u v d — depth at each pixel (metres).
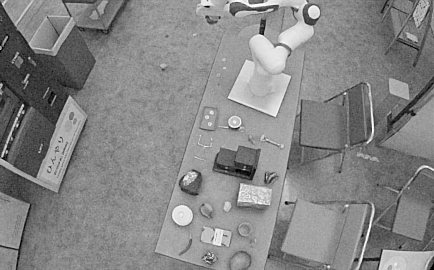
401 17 2.655
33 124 2.069
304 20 1.437
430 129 1.863
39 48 2.337
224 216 1.569
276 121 1.773
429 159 2.319
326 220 1.775
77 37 2.427
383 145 2.386
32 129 2.068
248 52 1.976
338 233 1.736
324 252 1.695
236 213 1.573
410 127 1.968
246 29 2.850
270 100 1.815
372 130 1.656
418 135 2.009
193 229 1.546
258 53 1.521
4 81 1.466
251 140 1.715
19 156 1.955
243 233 1.526
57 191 2.268
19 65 1.539
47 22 2.333
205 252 1.496
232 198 1.605
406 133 2.054
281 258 1.960
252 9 1.388
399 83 1.800
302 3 1.448
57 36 2.551
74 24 2.316
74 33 2.363
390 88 1.785
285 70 1.913
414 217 1.725
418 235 1.666
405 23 2.296
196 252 1.498
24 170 1.936
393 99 1.825
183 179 1.587
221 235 1.517
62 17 2.281
